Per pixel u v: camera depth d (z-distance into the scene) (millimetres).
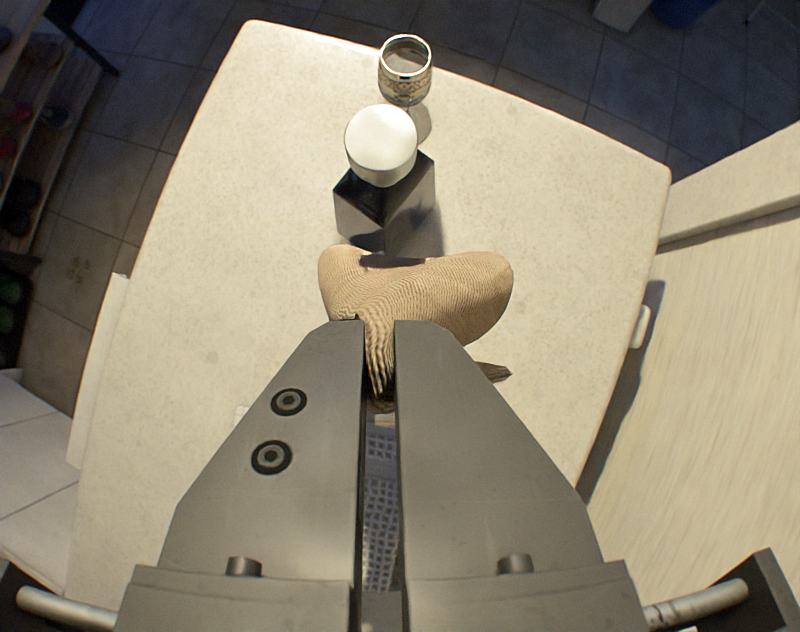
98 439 387
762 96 1238
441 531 65
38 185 1177
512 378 384
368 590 341
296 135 392
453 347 105
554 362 383
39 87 1023
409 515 68
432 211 388
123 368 389
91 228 1256
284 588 51
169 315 389
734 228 370
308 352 103
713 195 400
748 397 290
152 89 1266
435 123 390
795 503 205
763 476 244
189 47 1268
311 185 390
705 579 253
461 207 388
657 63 1246
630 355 513
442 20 1258
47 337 1250
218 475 73
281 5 1267
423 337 108
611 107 1244
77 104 1198
